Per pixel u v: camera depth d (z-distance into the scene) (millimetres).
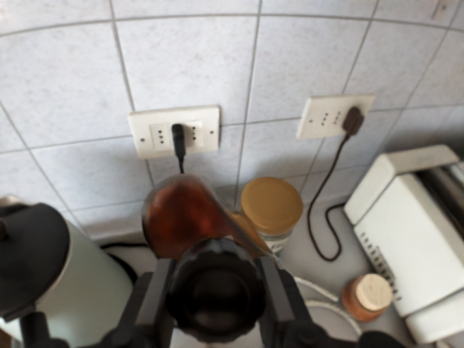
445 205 366
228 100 347
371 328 388
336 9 287
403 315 382
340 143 478
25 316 192
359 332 377
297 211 368
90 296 257
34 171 350
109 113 316
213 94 334
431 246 324
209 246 86
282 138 428
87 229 484
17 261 205
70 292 228
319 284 433
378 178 411
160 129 344
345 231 505
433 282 323
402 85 403
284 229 351
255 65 319
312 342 64
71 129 318
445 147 428
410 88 413
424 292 339
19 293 190
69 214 439
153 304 78
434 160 403
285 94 363
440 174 382
